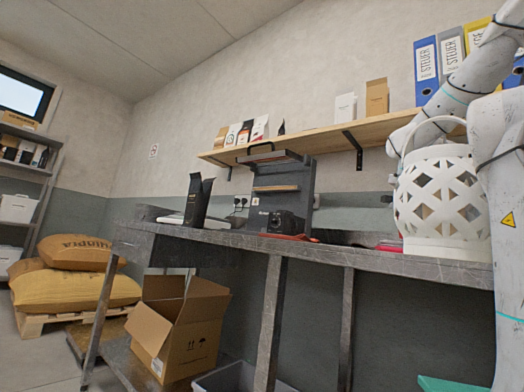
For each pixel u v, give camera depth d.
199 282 1.467
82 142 3.311
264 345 0.582
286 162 1.110
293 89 1.675
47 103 3.123
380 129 1.029
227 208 1.785
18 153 2.655
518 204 0.265
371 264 0.454
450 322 0.855
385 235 1.053
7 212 2.425
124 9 2.131
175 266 1.089
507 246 0.271
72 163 3.210
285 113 1.663
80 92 3.308
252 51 2.122
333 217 1.248
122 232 1.243
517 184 0.269
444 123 0.649
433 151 0.485
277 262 0.621
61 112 3.131
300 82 1.650
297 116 1.586
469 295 0.842
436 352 0.857
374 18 1.403
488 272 0.349
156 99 3.313
